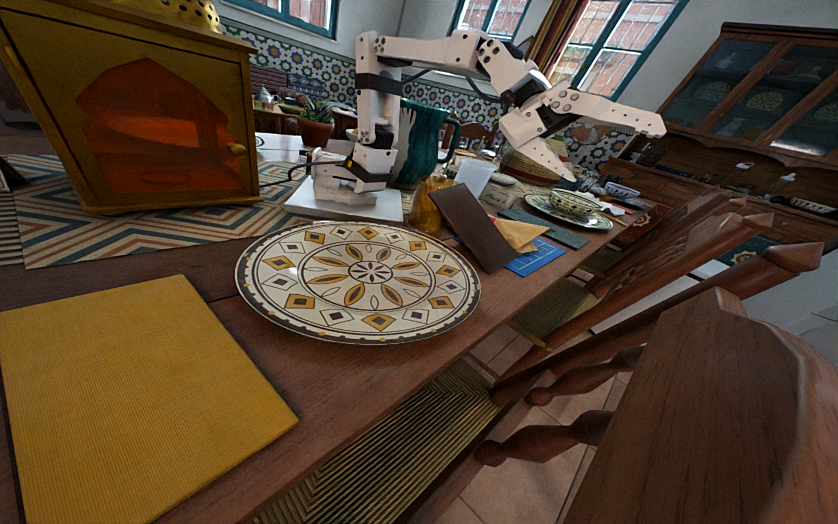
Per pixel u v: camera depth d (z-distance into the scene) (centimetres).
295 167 37.8
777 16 196.6
